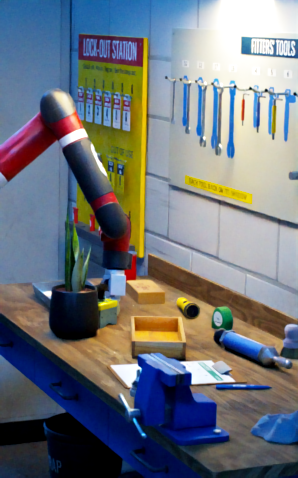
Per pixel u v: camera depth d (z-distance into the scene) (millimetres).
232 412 3195
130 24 4955
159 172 4760
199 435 2969
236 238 4212
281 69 3866
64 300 3855
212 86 4300
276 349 3810
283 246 3925
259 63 3992
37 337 3890
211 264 4390
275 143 3919
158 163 4765
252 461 2846
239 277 4203
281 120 3879
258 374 3539
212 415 3031
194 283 4476
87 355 3698
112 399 3308
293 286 3878
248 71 4060
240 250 4189
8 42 5468
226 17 4210
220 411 3201
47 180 5627
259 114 3919
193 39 4420
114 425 3392
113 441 3404
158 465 3133
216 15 4277
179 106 4548
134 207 4935
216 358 3695
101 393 3379
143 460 3129
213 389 3388
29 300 4387
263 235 4040
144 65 4802
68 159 4040
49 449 4485
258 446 2946
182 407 2998
